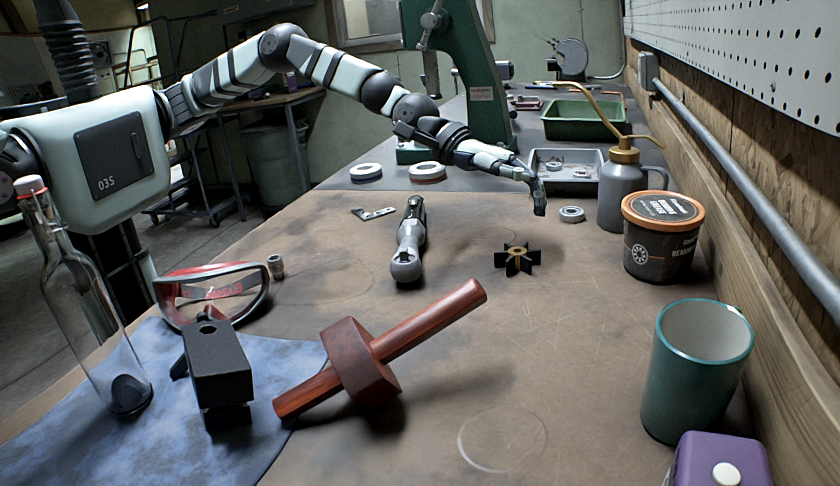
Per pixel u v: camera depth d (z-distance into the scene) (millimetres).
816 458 217
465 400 398
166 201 3795
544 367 423
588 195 785
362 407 403
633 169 613
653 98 1135
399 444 359
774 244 345
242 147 3758
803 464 227
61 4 603
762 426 286
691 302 328
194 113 834
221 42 3369
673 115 904
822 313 253
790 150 311
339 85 692
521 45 2687
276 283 628
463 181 920
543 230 686
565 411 368
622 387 381
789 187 314
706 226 547
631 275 542
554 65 2223
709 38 458
